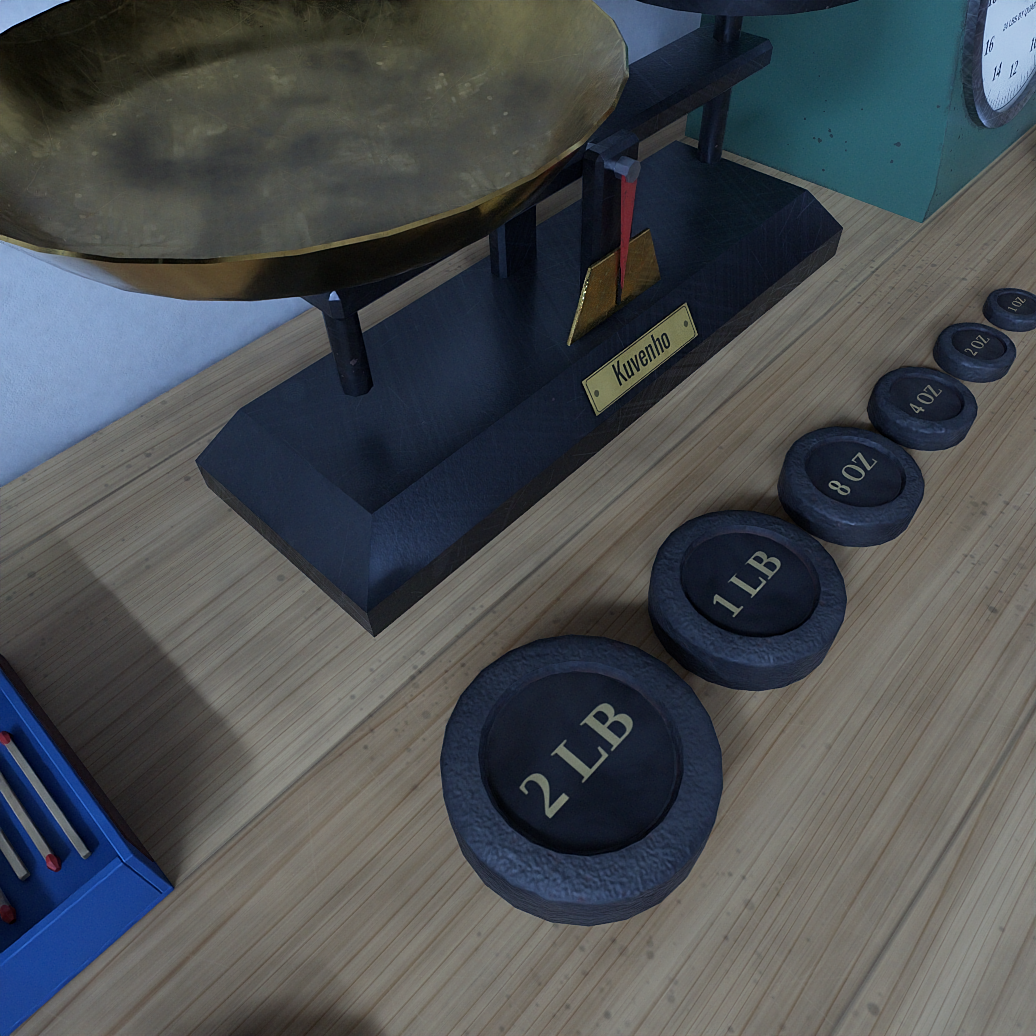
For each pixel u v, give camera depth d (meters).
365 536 0.288
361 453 0.305
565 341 0.342
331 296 0.254
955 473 0.341
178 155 0.251
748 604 0.283
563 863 0.223
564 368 0.331
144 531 0.338
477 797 0.236
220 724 0.282
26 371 0.357
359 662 0.295
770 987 0.226
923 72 0.415
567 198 0.488
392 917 0.241
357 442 0.309
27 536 0.338
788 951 0.231
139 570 0.325
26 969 0.216
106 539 0.336
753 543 0.299
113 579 0.323
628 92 0.331
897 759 0.265
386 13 0.279
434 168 0.240
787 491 0.324
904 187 0.452
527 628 0.301
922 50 0.410
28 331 0.349
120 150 0.247
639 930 0.236
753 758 0.267
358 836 0.256
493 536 0.327
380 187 0.234
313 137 0.255
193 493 0.350
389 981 0.230
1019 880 0.240
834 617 0.276
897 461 0.325
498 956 0.233
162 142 0.254
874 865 0.245
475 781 0.239
